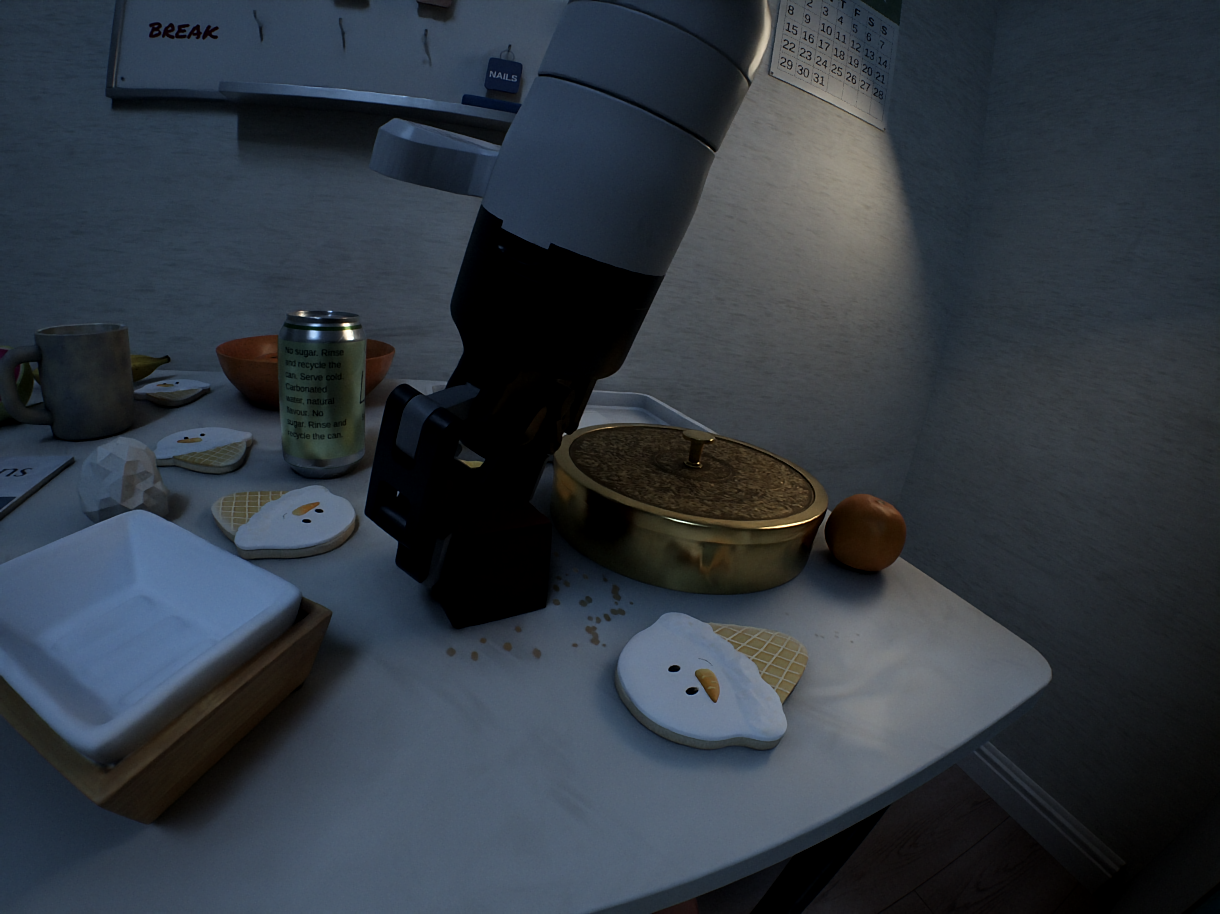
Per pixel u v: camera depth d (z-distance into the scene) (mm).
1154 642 608
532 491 281
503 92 590
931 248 976
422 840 117
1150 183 613
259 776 119
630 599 265
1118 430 707
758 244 824
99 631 123
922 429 1151
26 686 76
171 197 480
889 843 739
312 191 556
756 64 135
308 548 238
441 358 702
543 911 104
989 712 197
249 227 538
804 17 696
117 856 79
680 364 849
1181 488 597
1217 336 540
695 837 134
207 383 465
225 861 91
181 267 516
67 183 410
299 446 312
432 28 523
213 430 349
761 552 278
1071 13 674
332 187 564
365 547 262
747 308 859
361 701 162
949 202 954
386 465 156
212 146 480
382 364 507
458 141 151
